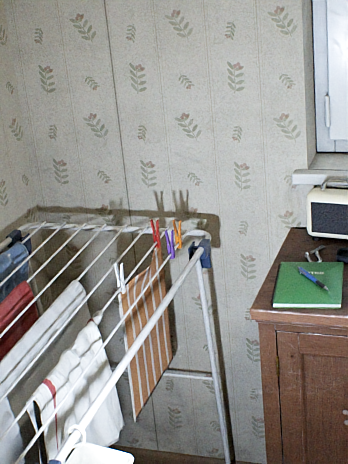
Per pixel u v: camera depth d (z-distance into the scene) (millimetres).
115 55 2389
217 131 2387
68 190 2603
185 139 2425
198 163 2442
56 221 2659
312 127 2393
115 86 2425
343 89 2340
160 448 2888
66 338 2031
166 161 2469
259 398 2691
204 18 2275
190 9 2276
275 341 2065
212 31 2282
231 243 2510
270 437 2179
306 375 2087
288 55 2247
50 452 1742
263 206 2434
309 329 2025
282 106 2305
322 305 2006
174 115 2407
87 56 2415
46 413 1719
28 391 1875
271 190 2408
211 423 2784
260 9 2222
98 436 1928
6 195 2487
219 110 2362
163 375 2551
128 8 2325
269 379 2112
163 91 2388
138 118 2443
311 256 2250
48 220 2666
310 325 2014
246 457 2796
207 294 2601
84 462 1727
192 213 2509
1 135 2447
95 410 1652
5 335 2024
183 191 2490
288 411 2133
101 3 2342
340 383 2060
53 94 2492
